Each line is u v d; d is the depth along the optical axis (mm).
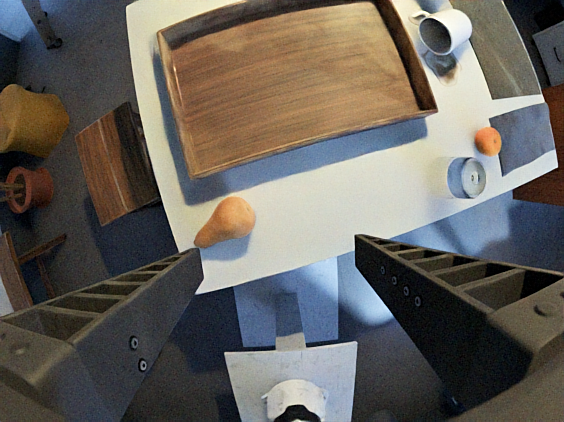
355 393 1346
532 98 432
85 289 57
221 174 448
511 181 457
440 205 461
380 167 451
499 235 1241
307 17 406
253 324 1256
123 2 1036
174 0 401
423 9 408
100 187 730
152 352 57
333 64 419
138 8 399
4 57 882
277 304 1133
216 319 1264
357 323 1280
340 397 629
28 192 934
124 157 721
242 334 1263
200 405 1344
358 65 420
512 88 427
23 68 1047
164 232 1206
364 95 427
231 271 469
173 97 385
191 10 406
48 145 1056
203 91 422
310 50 415
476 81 429
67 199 1175
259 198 454
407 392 1362
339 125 433
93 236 1203
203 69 416
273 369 611
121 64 1094
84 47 1065
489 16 402
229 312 1259
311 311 1252
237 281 471
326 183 453
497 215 1226
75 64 1077
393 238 1227
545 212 1233
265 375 613
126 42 1077
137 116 785
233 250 464
